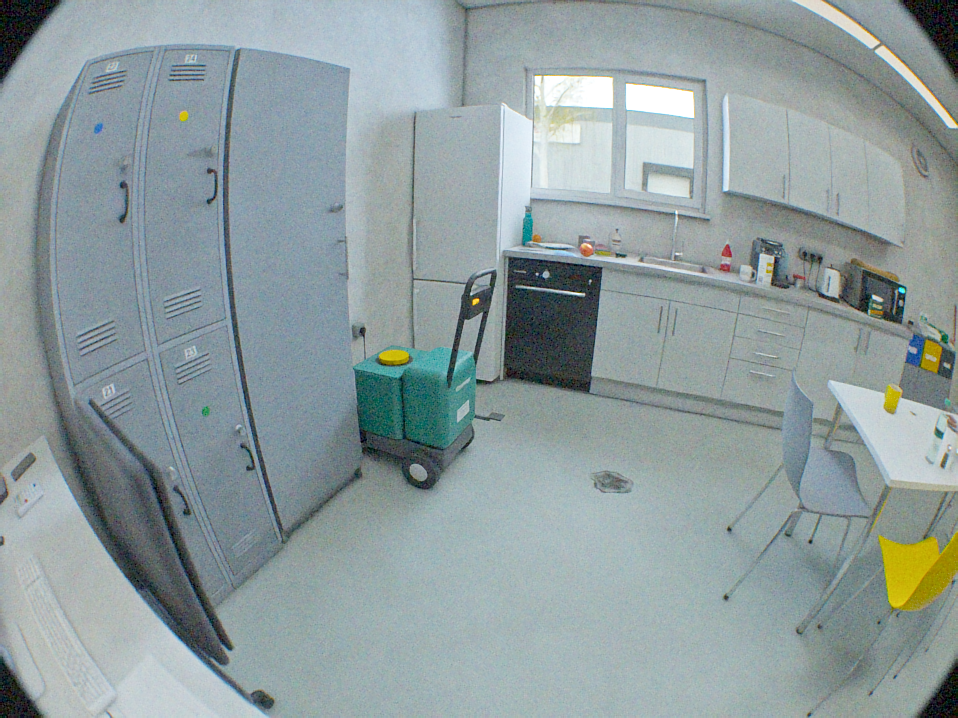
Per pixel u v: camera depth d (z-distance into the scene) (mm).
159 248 878
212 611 530
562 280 2703
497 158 2455
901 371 1851
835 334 2067
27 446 676
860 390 1259
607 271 2586
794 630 1043
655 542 1628
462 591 1418
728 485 1955
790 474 1155
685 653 1094
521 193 2909
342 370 1746
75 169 528
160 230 865
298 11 1380
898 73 724
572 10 2437
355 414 1879
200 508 1125
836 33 1092
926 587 387
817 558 1358
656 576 1451
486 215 2613
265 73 1001
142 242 820
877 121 1620
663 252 2923
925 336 1779
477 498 1921
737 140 2144
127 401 854
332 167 1433
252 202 1146
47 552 402
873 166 1669
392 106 2310
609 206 2964
